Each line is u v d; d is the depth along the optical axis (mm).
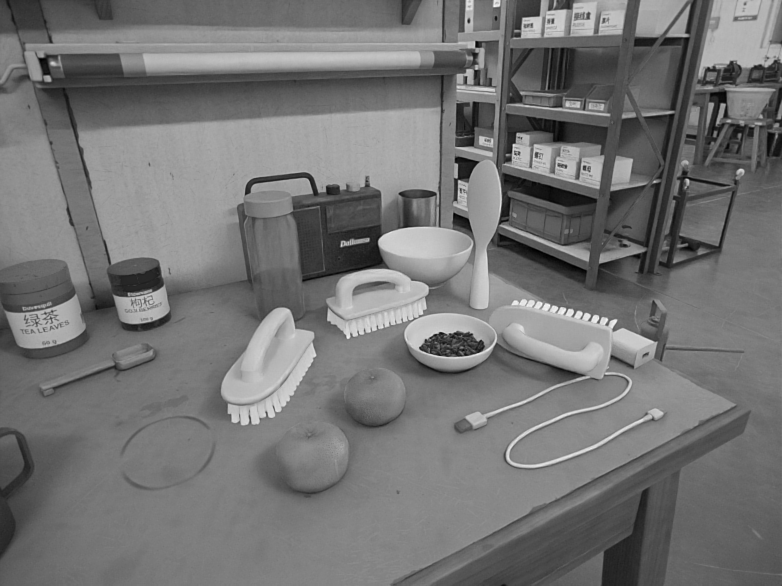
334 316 713
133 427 526
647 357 624
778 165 5325
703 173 5015
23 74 647
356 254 880
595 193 2440
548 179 2682
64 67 597
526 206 2939
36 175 691
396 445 498
